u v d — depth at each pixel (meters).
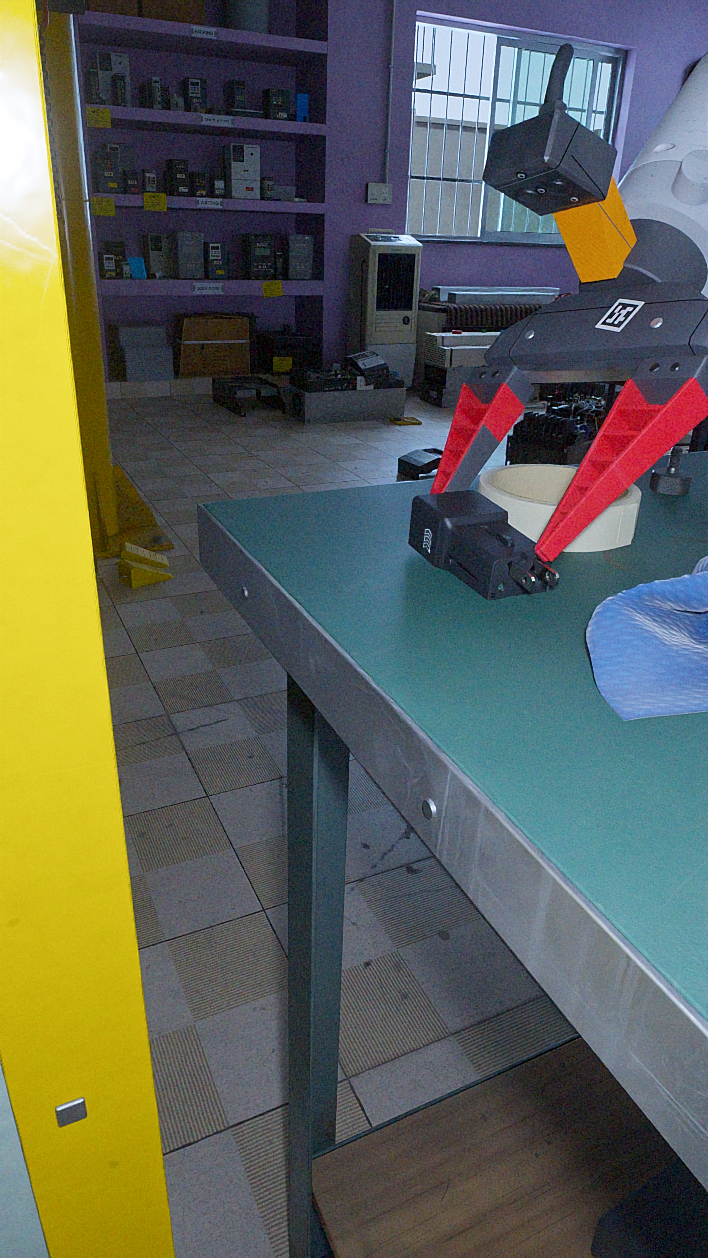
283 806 1.478
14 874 0.207
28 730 0.193
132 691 1.828
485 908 0.244
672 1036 0.177
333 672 0.327
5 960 0.217
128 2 4.251
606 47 5.486
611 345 0.384
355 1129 0.943
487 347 4.950
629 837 0.223
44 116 0.146
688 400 0.343
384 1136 0.743
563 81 0.365
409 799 0.281
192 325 5.022
